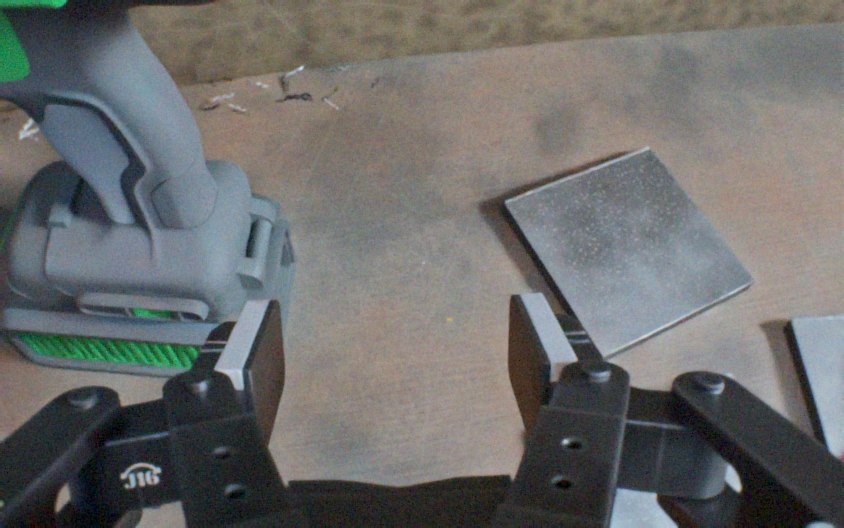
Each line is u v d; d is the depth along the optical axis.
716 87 0.369
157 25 0.347
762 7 0.417
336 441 0.259
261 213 0.243
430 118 0.347
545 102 0.356
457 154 0.336
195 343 0.237
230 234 0.225
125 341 0.239
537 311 0.152
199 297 0.222
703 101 0.363
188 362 0.258
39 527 0.093
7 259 0.220
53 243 0.218
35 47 0.153
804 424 0.267
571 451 0.092
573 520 0.075
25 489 0.090
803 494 0.088
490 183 0.327
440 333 0.285
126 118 0.174
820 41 0.397
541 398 0.131
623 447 0.118
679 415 0.115
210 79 0.385
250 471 0.088
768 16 0.425
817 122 0.359
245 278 0.232
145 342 0.238
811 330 0.282
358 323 0.286
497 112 0.351
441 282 0.298
